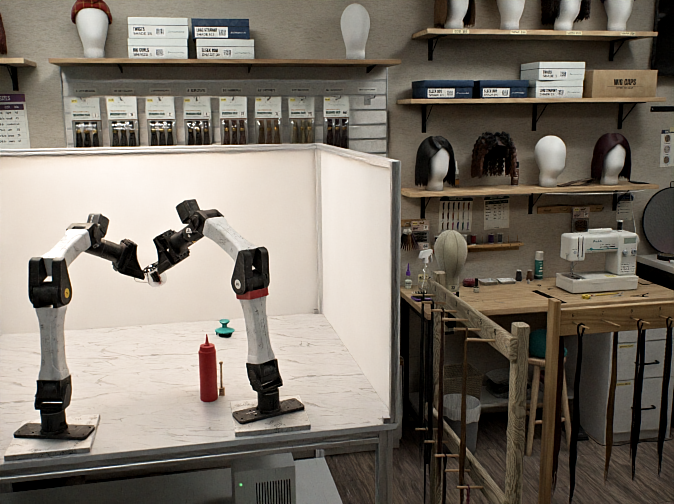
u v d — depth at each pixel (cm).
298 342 263.7
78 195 272.9
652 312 208.7
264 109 343.2
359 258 229.6
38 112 330.0
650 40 384.9
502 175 382.5
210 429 191.9
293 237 293.9
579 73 356.6
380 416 198.9
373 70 355.7
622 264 366.5
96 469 180.4
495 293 364.9
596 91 360.4
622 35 354.5
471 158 377.1
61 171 270.0
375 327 213.4
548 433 208.3
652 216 402.3
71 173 270.9
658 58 380.1
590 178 374.3
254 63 320.4
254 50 344.2
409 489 326.7
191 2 334.3
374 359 216.6
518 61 372.2
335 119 349.8
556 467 219.7
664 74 382.7
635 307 207.2
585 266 403.2
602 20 377.2
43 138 332.6
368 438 195.3
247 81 345.3
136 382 226.0
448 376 392.7
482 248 387.3
